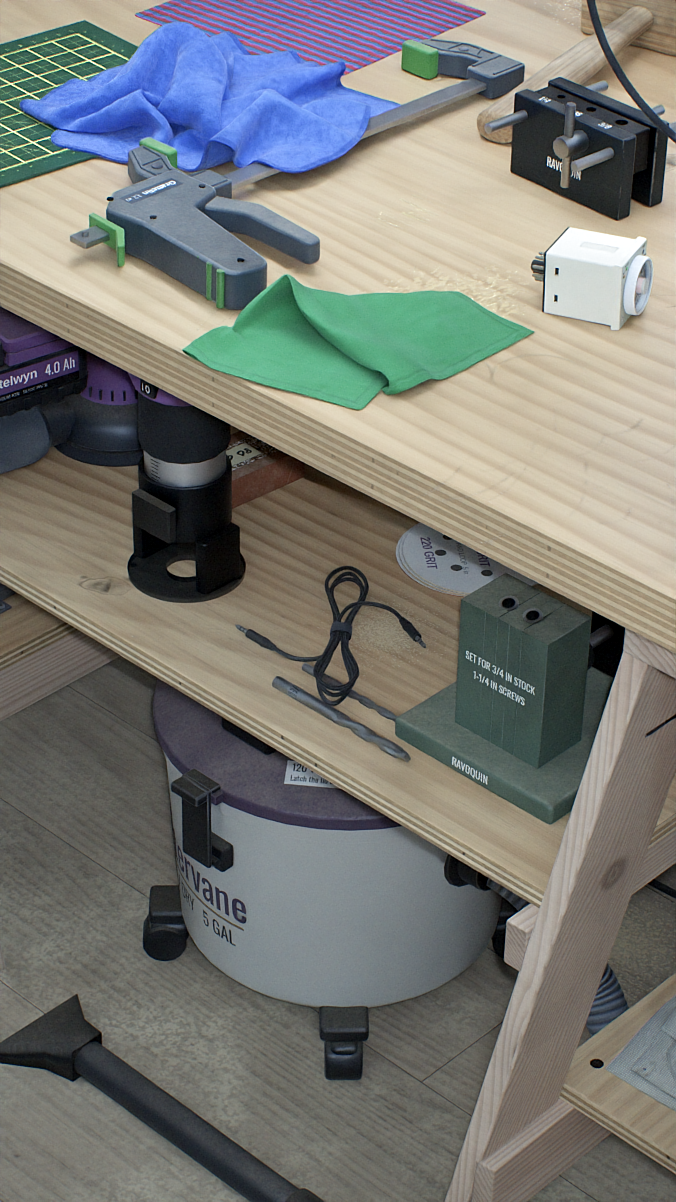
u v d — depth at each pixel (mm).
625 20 2154
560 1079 1972
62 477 2245
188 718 2347
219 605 2089
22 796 2750
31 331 2161
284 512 2205
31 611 2497
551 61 2172
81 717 2865
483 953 2561
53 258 1863
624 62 2173
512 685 1875
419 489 1642
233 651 2038
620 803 1721
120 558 2143
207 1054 2439
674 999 2064
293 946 2361
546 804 1860
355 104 2025
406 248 1885
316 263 1863
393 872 2306
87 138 2018
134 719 2864
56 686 2528
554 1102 1994
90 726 2852
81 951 2553
